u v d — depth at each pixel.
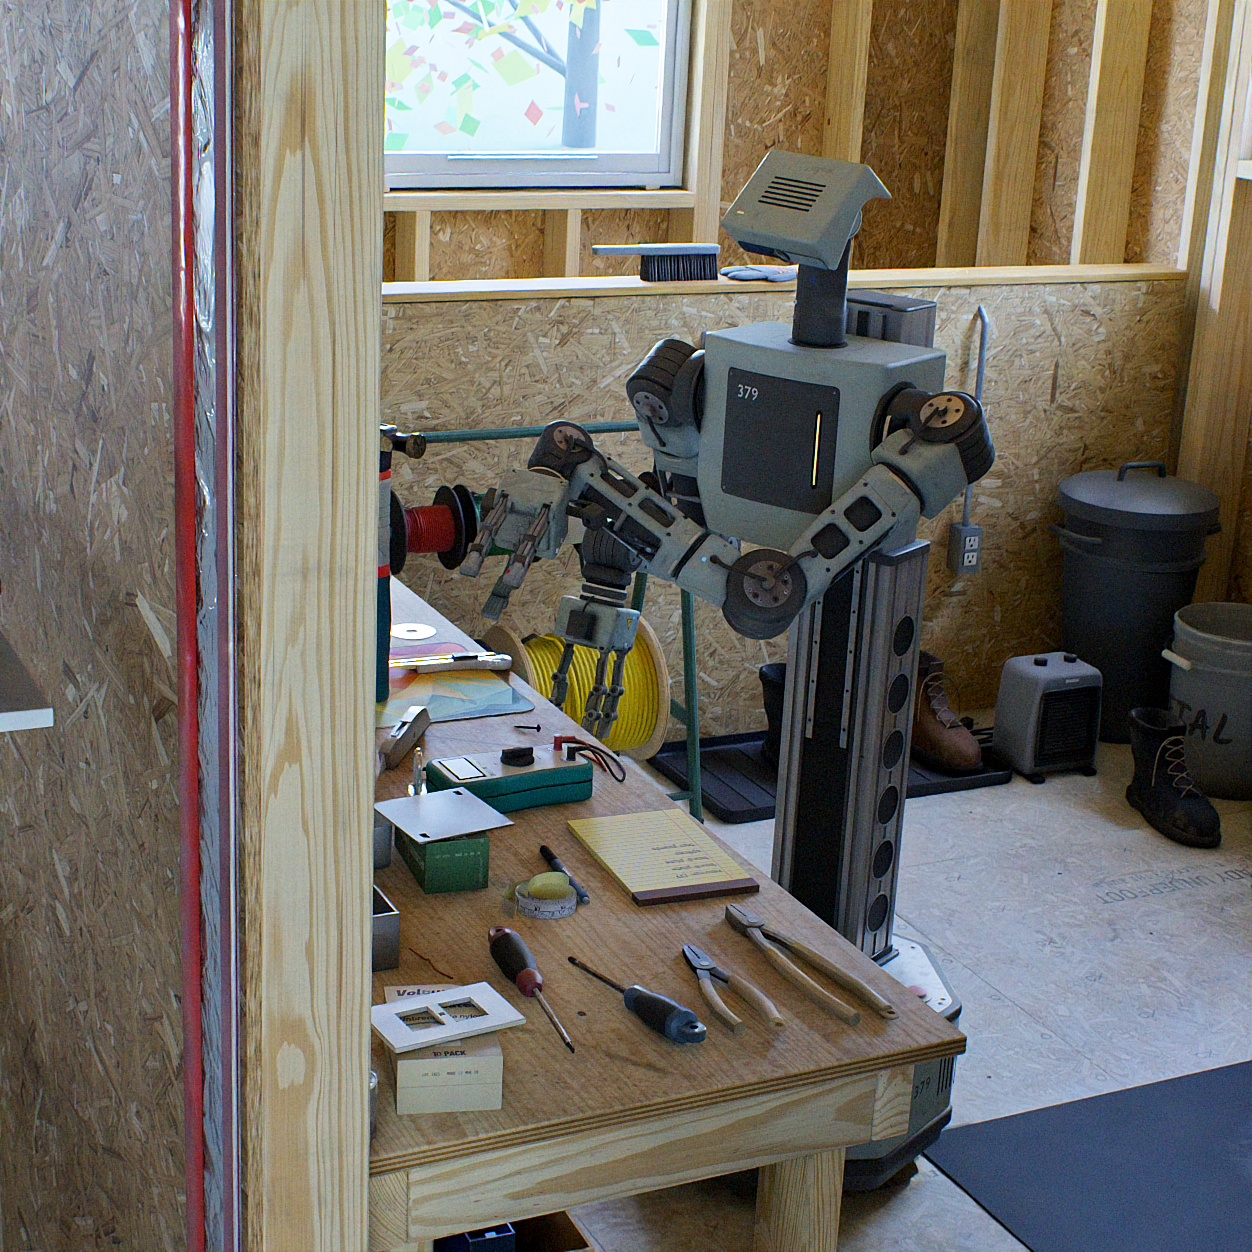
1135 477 5.008
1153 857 4.478
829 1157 1.968
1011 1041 3.704
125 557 1.669
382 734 2.523
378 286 1.360
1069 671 4.814
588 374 4.547
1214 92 5.040
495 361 4.447
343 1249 1.565
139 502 1.612
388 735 2.437
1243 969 4.007
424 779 2.385
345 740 1.444
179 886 1.611
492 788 2.302
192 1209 1.659
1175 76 5.337
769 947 2.023
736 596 2.734
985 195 5.846
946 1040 1.896
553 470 2.749
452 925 2.060
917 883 4.300
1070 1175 3.302
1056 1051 3.678
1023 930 4.120
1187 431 5.210
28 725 1.430
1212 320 5.095
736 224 2.913
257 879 1.447
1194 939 4.118
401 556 4.174
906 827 4.565
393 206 5.359
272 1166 1.518
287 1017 1.488
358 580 1.414
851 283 4.750
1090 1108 3.495
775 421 2.940
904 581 3.160
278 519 1.378
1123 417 5.194
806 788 3.290
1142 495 4.905
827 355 2.896
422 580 4.523
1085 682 4.830
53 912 2.074
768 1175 2.035
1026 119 5.807
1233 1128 3.456
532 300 4.443
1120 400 5.175
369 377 1.376
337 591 1.410
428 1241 1.803
